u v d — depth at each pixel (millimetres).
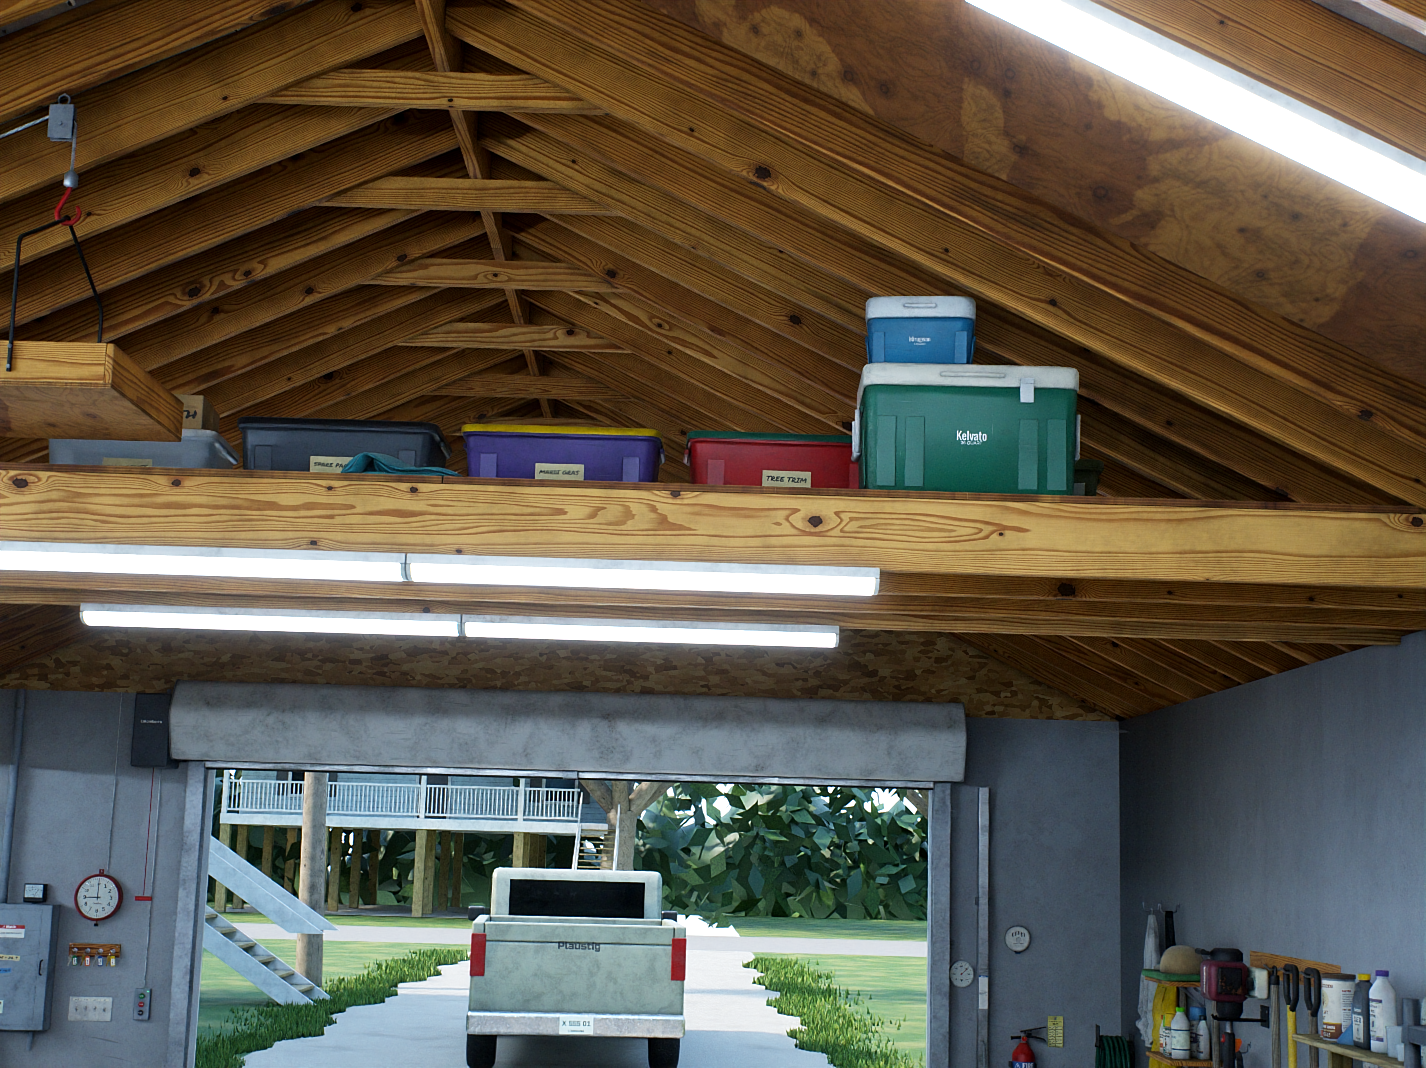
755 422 7798
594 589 5588
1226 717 7928
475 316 7847
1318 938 6714
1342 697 6541
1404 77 3341
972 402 4975
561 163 5835
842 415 6976
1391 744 6078
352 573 4744
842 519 4809
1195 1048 7918
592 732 9436
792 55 4120
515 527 4790
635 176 5431
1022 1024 9622
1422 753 5822
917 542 4803
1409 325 3899
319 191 5806
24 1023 9415
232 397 7358
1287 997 6825
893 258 5384
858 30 3854
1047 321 4942
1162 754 8965
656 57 4609
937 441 4964
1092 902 9726
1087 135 3799
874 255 5385
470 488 4804
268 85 5005
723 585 4761
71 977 9570
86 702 9791
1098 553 4808
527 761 9474
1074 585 5206
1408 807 5921
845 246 5387
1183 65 3299
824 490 4820
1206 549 4815
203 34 4596
